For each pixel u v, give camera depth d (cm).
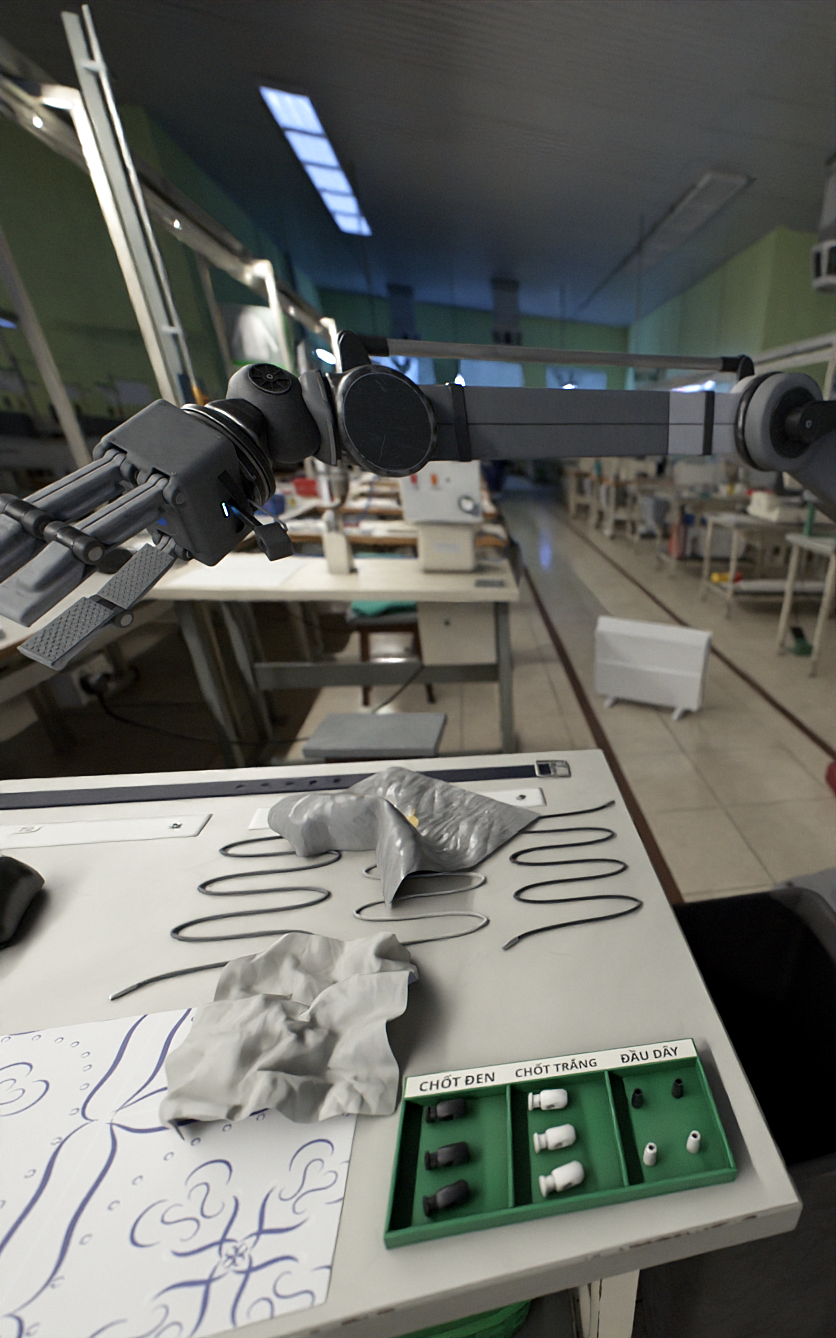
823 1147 107.8
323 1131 42.7
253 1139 42.0
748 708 337.5
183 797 78.6
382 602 291.4
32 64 226.5
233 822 74.9
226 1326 33.6
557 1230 38.2
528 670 372.5
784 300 1196.5
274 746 262.2
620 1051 48.0
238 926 59.5
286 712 299.0
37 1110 43.3
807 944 107.1
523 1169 40.9
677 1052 48.2
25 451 341.5
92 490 49.8
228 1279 35.3
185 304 1011.2
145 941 57.3
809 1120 111.8
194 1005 51.3
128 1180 39.6
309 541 309.2
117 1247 36.5
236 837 72.2
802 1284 75.4
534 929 61.0
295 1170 40.4
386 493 537.9
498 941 59.8
